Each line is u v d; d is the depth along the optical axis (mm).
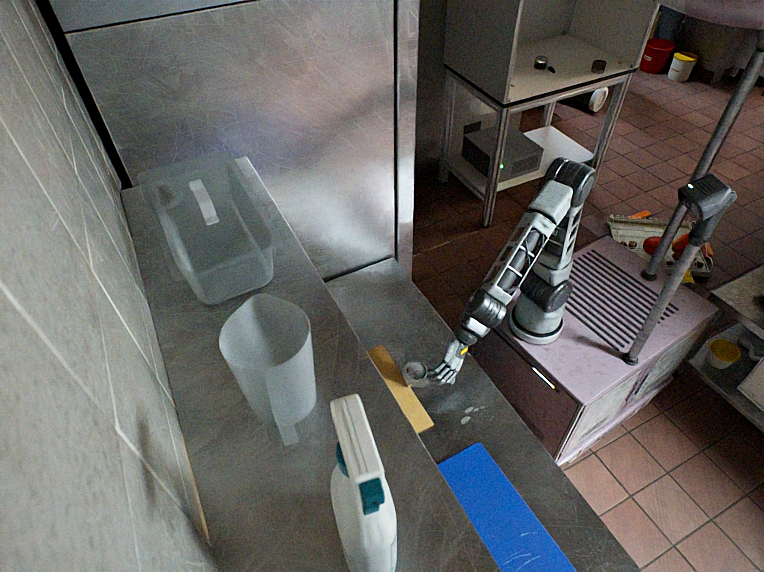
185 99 1128
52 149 559
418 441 668
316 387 730
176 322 822
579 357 1766
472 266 2988
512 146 3171
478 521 1139
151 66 1055
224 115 1192
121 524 324
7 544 194
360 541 459
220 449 667
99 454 333
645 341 1661
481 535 1119
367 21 1209
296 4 1110
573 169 1319
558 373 1722
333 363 759
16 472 220
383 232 1695
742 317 1968
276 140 1296
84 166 740
